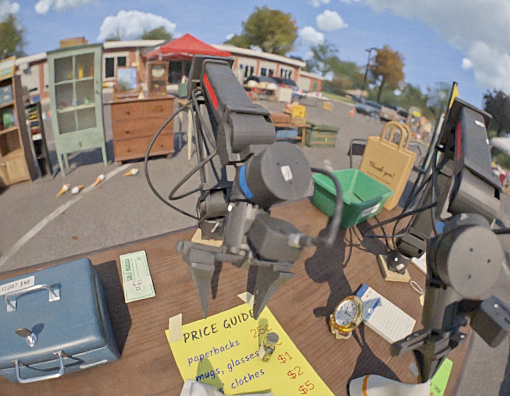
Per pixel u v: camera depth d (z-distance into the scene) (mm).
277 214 691
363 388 237
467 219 145
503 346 709
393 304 421
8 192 1579
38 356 151
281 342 341
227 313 382
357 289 460
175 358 287
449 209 186
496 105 16553
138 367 256
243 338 341
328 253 562
